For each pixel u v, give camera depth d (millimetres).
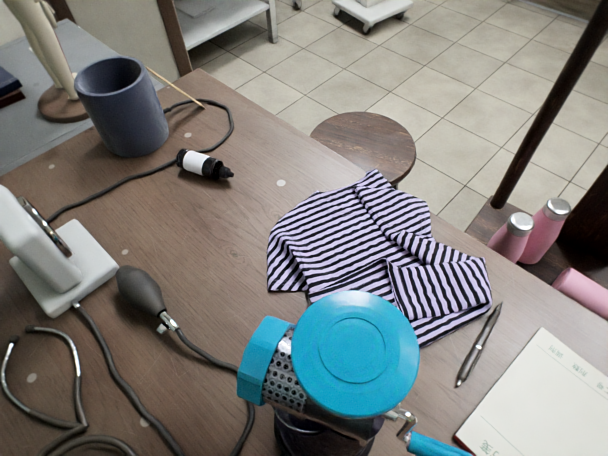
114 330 567
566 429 475
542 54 2207
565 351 528
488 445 466
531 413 486
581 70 732
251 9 2135
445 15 2475
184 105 857
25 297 601
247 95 2062
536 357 524
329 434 370
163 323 553
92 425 496
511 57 2198
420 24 2422
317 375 264
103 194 716
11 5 709
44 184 734
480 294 558
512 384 505
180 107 853
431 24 2418
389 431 484
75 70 979
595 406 488
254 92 2075
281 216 677
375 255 625
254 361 346
